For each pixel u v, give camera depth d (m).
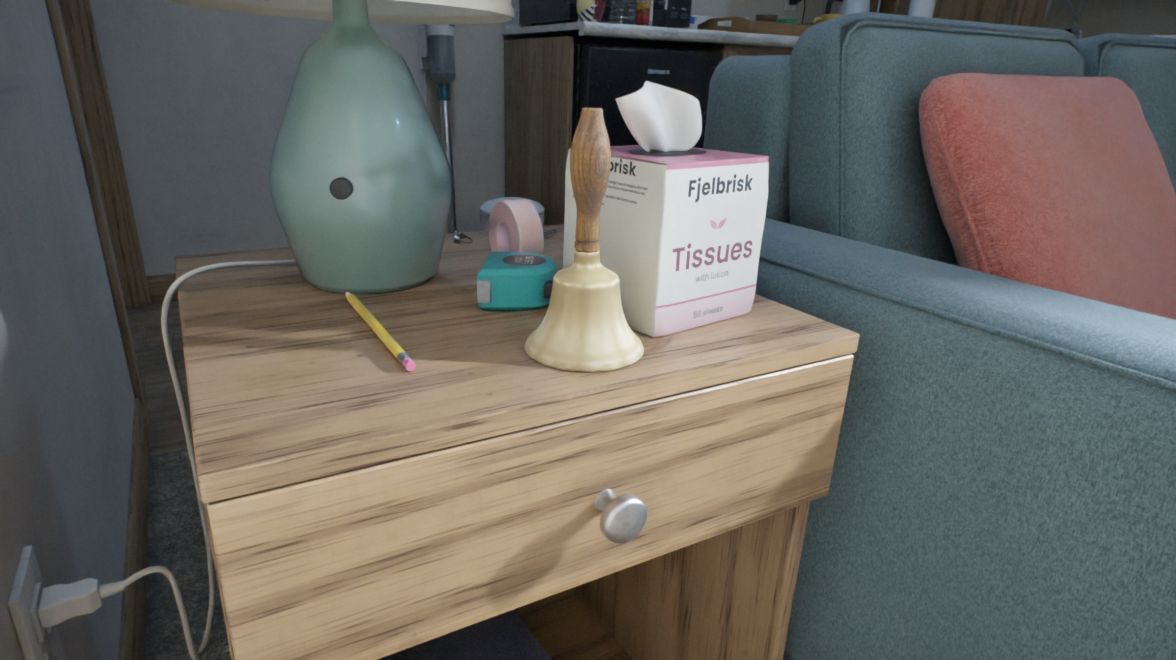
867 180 0.828
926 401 0.569
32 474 0.596
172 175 2.248
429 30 2.382
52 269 0.836
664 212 0.471
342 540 0.367
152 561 1.129
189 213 2.306
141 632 0.949
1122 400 0.455
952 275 0.619
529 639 0.831
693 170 0.475
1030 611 0.525
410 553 0.391
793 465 0.541
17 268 0.668
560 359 0.446
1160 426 0.437
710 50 2.482
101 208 1.336
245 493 0.334
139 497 1.171
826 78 0.812
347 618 0.385
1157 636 0.455
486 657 0.807
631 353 0.458
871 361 0.612
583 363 0.443
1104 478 0.464
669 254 0.486
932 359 0.562
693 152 0.529
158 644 0.970
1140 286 0.772
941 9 3.213
